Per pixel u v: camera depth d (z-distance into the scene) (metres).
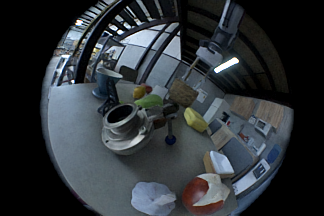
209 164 0.146
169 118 0.126
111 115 0.102
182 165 0.144
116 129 0.080
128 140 0.081
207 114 2.999
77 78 0.229
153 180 0.084
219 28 0.097
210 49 0.169
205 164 0.164
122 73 0.740
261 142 0.541
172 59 3.470
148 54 3.594
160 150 0.160
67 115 0.051
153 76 3.901
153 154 0.140
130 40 3.553
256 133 0.819
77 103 0.092
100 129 0.107
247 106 1.296
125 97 0.294
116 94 0.132
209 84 3.443
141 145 0.086
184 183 0.096
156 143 0.175
